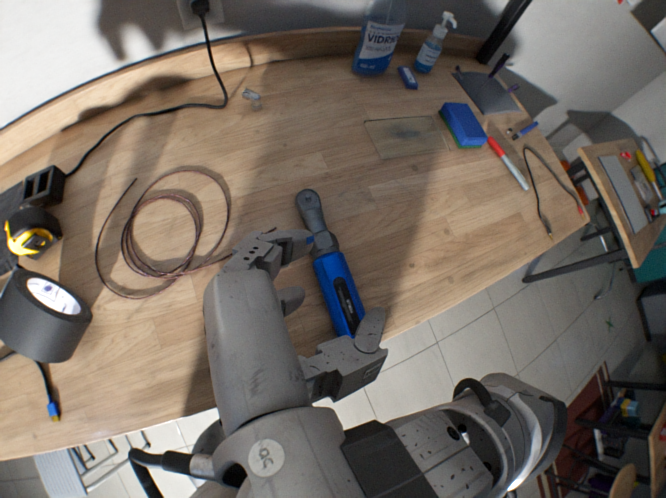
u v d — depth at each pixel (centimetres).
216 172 35.4
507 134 50.0
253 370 9.3
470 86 52.5
